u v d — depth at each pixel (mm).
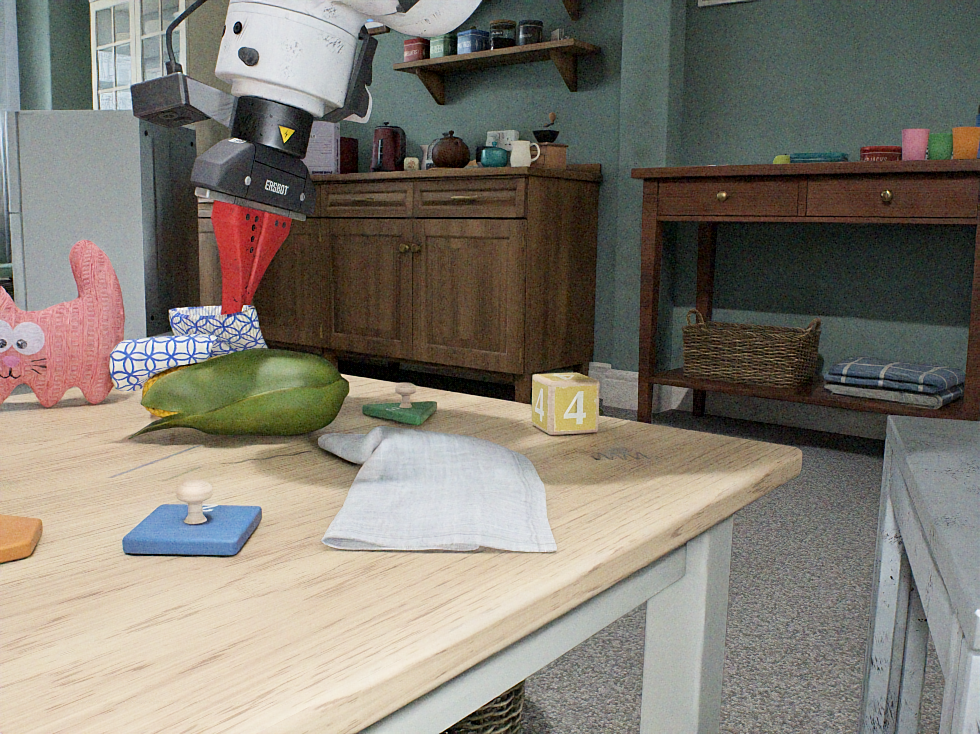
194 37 4608
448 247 3412
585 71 3545
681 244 3370
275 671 298
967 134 2321
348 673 298
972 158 2334
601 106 3518
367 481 517
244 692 284
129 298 3739
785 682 1336
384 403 722
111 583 368
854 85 2918
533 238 3229
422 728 403
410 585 373
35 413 700
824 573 1776
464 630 338
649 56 3237
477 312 3357
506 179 3206
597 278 3615
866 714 679
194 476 531
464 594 365
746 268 3221
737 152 3194
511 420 705
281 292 4061
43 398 714
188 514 422
